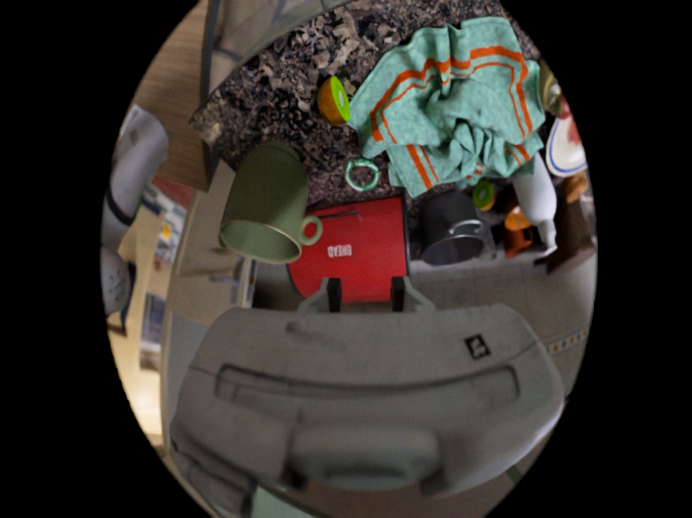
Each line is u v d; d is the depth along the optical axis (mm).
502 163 229
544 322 392
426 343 80
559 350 335
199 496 377
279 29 300
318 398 66
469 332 80
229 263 683
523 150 214
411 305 124
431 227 406
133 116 205
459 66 164
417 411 58
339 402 64
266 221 237
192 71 208
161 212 1999
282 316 101
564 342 331
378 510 234
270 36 301
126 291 193
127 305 1293
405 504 241
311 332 91
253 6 535
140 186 256
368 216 429
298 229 286
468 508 173
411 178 321
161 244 3142
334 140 309
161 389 648
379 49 181
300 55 188
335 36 169
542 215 208
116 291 162
